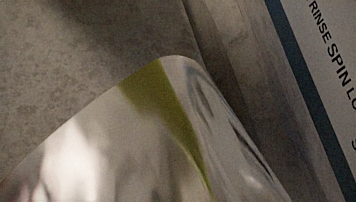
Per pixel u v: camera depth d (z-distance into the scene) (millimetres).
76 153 152
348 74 359
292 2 392
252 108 422
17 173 173
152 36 428
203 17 452
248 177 105
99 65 416
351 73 357
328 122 374
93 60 417
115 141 142
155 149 127
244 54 436
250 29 437
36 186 153
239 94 427
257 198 99
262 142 414
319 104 379
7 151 388
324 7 370
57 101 404
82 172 140
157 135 132
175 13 436
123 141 139
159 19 433
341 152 368
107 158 137
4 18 422
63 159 154
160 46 425
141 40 426
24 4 427
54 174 150
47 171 156
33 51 415
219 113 135
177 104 141
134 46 424
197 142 120
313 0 377
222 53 439
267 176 109
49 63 413
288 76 402
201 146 118
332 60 368
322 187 384
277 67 410
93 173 135
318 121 381
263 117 420
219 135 122
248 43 440
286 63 402
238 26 444
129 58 420
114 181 125
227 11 448
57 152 162
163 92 151
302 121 394
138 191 116
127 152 133
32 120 397
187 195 105
